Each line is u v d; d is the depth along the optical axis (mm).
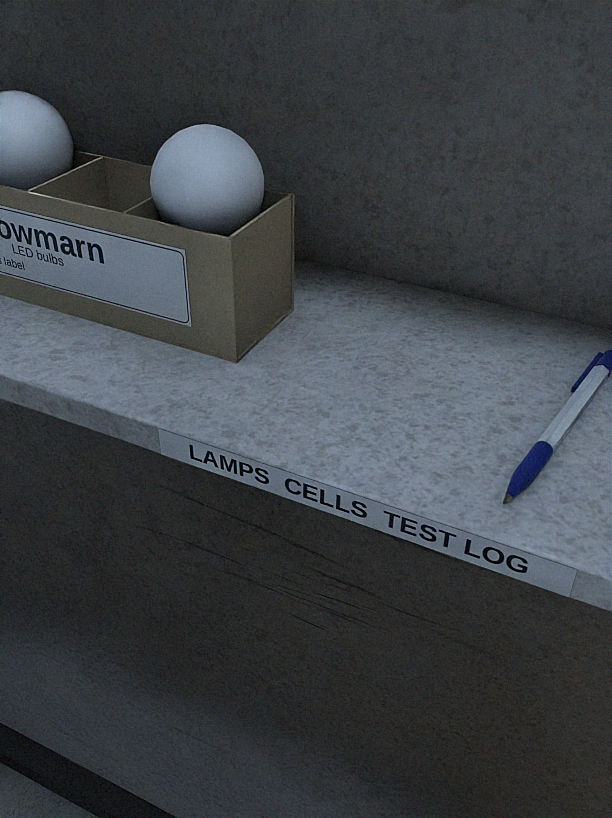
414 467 369
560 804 726
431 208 486
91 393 415
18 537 923
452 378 429
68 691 1076
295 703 840
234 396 414
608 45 401
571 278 469
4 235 470
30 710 1166
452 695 717
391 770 823
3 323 472
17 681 1134
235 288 417
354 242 522
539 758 707
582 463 373
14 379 427
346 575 698
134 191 495
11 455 840
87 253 447
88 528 846
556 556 325
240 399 412
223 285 415
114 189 502
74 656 1015
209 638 851
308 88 482
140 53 522
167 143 412
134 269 437
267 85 493
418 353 450
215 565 778
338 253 532
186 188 402
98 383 423
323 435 388
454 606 657
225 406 407
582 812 718
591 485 360
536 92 426
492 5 415
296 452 377
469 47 430
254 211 423
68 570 911
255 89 498
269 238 437
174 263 422
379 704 774
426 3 428
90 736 1118
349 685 780
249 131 515
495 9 415
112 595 895
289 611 762
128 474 765
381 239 512
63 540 882
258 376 429
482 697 699
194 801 1074
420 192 484
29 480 850
